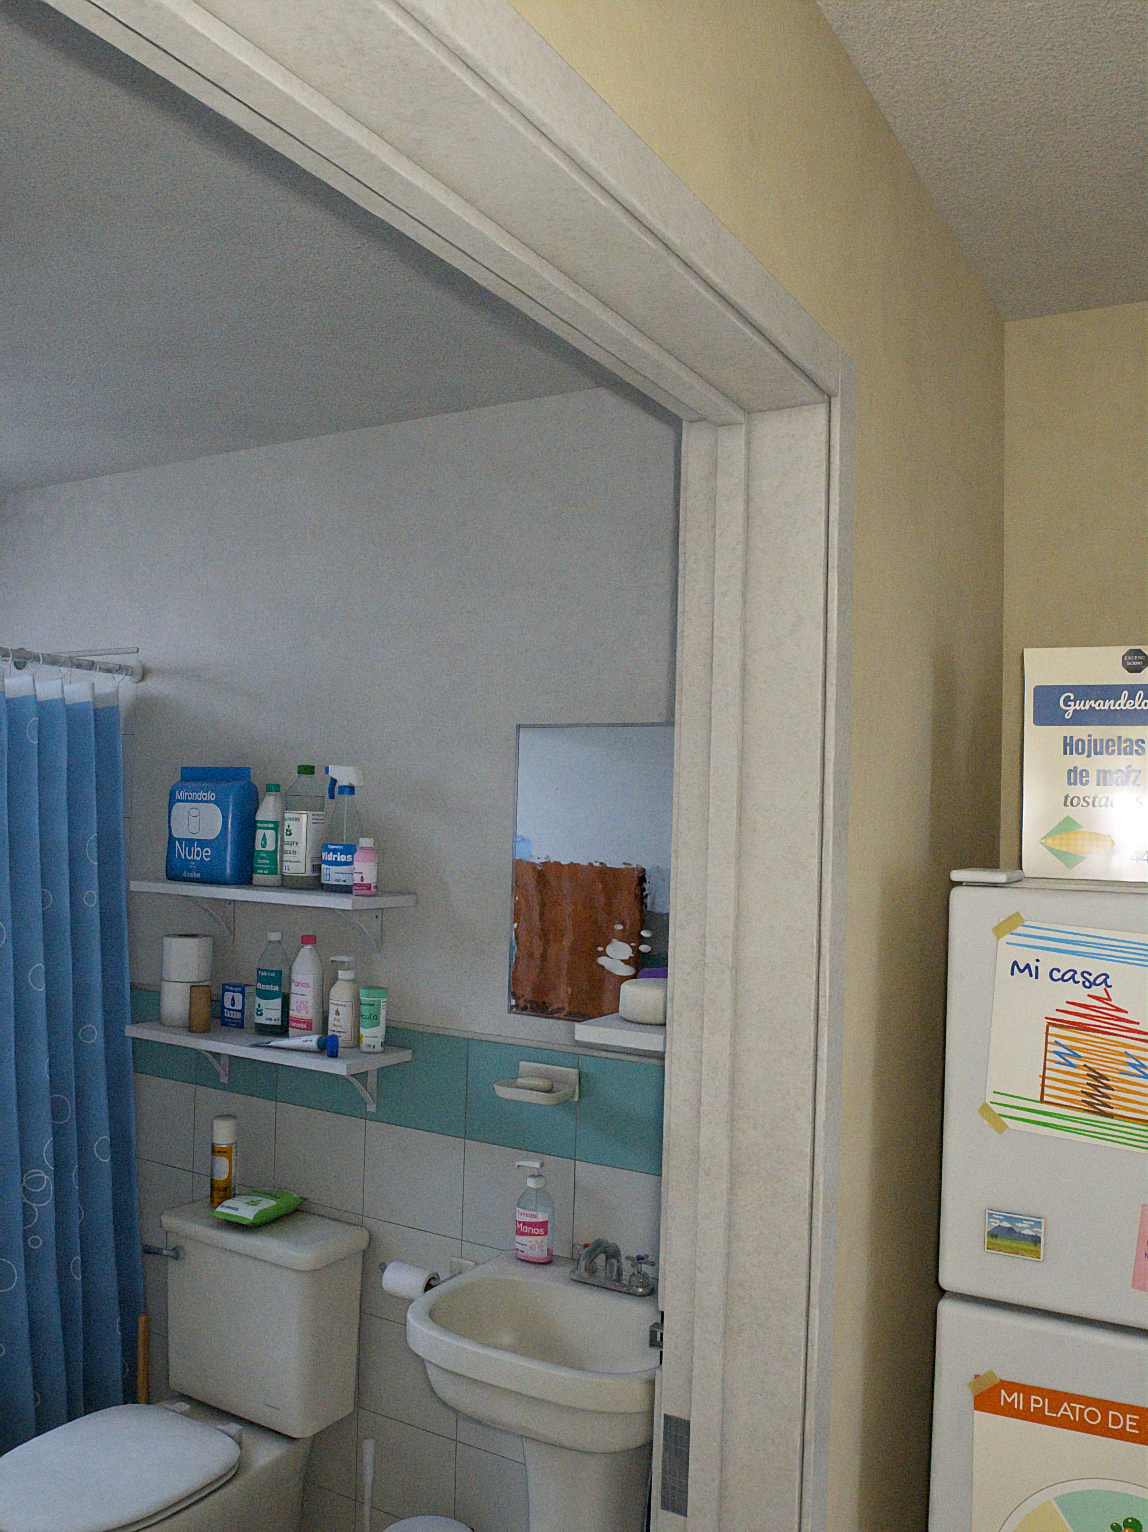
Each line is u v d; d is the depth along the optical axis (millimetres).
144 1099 2888
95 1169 2774
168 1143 2841
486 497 2471
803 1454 1181
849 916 1283
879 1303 1397
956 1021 1302
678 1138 1256
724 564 1247
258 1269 2412
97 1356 2752
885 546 1389
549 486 2396
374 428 2629
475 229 840
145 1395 2675
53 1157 2650
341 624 2647
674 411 1256
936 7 1197
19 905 2689
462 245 865
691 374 1134
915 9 1202
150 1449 2225
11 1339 2552
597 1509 1970
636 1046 1558
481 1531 2359
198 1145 2791
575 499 2365
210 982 2705
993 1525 1250
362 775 2496
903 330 1456
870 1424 1377
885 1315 1420
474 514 2484
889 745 1405
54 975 2746
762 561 1241
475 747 2454
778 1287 1194
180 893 2565
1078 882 1369
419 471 2561
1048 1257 1241
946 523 1632
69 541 3128
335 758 2637
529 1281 2166
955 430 1677
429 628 2527
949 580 1645
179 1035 2549
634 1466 2032
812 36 1187
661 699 2251
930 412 1562
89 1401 2753
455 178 798
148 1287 2856
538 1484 2006
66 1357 2680
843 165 1266
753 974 1224
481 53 681
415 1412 2451
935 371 1585
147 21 614
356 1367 2484
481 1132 2403
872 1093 1360
